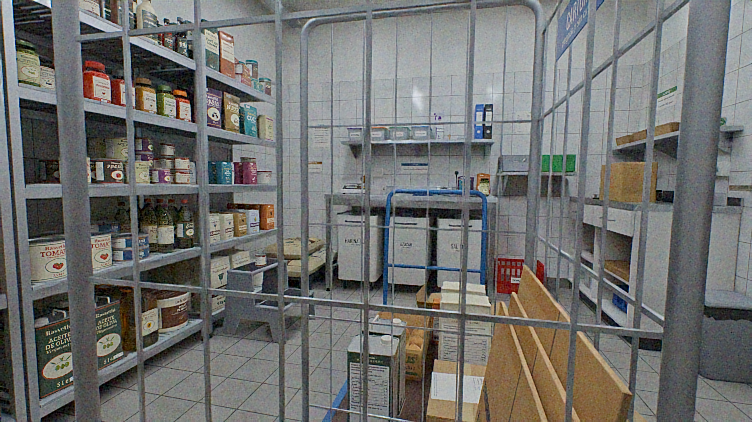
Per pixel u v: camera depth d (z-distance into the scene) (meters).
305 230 0.909
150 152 1.843
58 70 0.349
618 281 2.612
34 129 1.637
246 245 3.298
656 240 2.019
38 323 1.309
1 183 1.151
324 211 3.800
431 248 3.342
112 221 1.759
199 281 2.082
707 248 0.235
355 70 3.604
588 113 0.251
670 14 0.283
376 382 1.012
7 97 1.162
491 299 2.786
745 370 1.723
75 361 0.373
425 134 3.236
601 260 0.390
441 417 0.958
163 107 1.804
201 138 0.327
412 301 2.873
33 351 1.252
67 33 0.350
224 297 2.306
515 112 3.279
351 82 3.623
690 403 0.243
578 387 0.378
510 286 3.091
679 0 0.268
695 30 0.231
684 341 0.241
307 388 0.946
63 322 1.368
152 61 1.946
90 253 0.378
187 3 2.511
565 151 0.544
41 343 1.303
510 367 0.571
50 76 1.386
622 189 2.303
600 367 0.339
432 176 3.503
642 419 0.988
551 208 3.271
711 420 1.452
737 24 1.987
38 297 1.266
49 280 1.318
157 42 1.749
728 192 2.014
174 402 1.521
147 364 1.832
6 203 1.165
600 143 3.137
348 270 3.097
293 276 3.061
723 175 2.018
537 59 0.753
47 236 1.490
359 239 3.045
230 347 2.032
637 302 0.309
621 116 3.084
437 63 3.411
